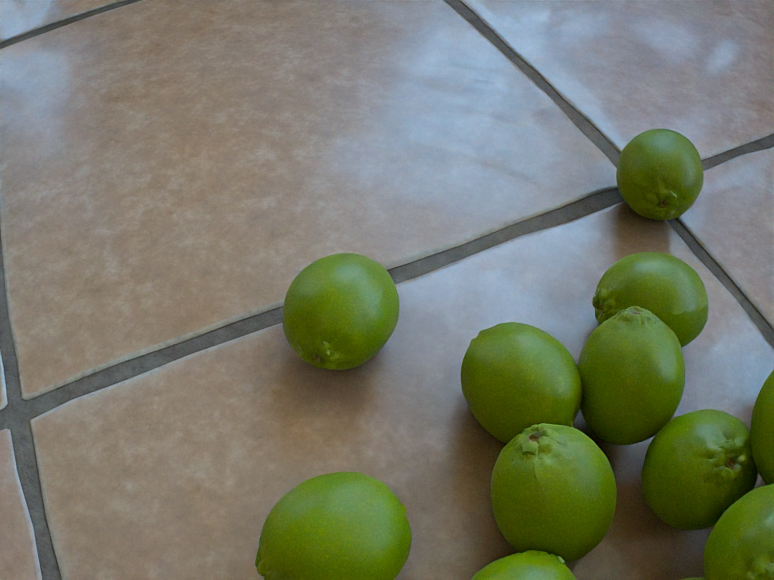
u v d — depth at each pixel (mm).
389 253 461
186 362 411
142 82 583
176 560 338
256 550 343
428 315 431
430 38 617
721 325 424
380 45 609
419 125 540
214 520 352
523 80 578
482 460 373
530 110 553
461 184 500
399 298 439
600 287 397
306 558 288
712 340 417
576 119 549
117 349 417
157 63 601
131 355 414
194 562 338
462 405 393
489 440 380
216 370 408
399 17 640
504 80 577
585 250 462
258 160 517
